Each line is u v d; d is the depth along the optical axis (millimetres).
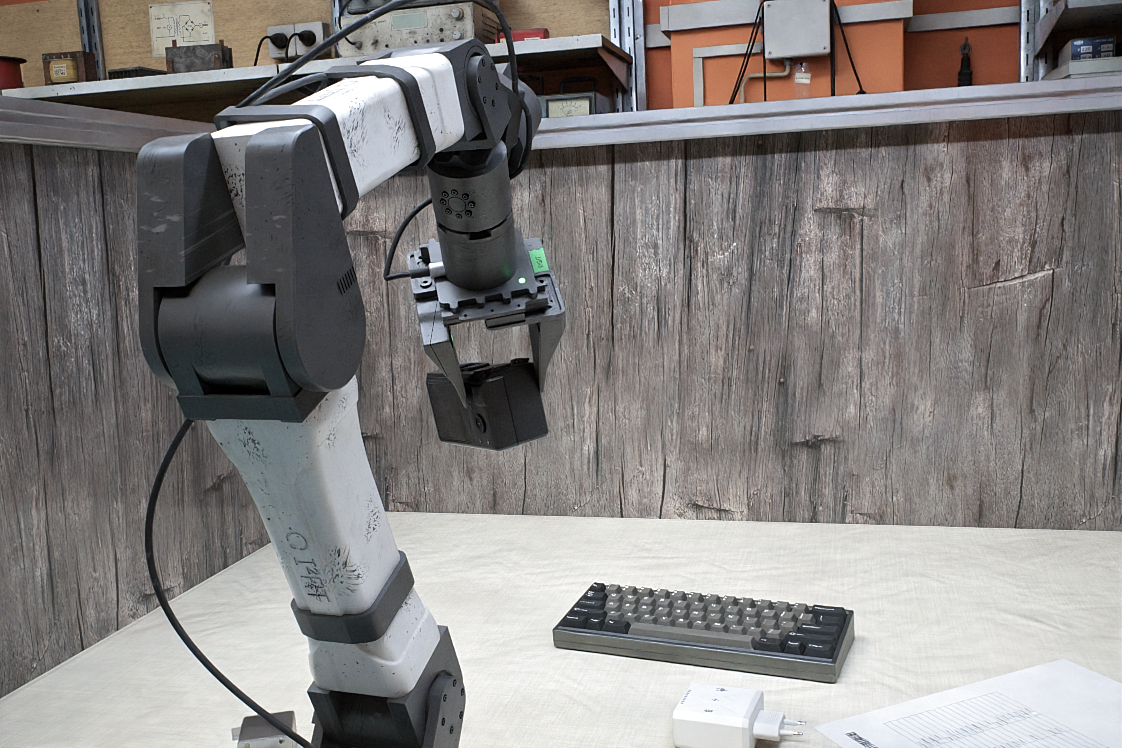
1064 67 2233
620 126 1493
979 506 1473
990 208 1414
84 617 1190
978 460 1465
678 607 1139
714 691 932
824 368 1500
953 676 1018
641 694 1011
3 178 1083
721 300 1523
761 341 1517
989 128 1400
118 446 1248
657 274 1541
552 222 1570
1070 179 1384
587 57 2593
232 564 1473
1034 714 934
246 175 491
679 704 911
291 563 574
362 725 632
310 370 496
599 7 2753
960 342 1448
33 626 1116
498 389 835
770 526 1530
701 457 1565
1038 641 1089
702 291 1528
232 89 2855
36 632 1120
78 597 1181
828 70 2457
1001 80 2567
